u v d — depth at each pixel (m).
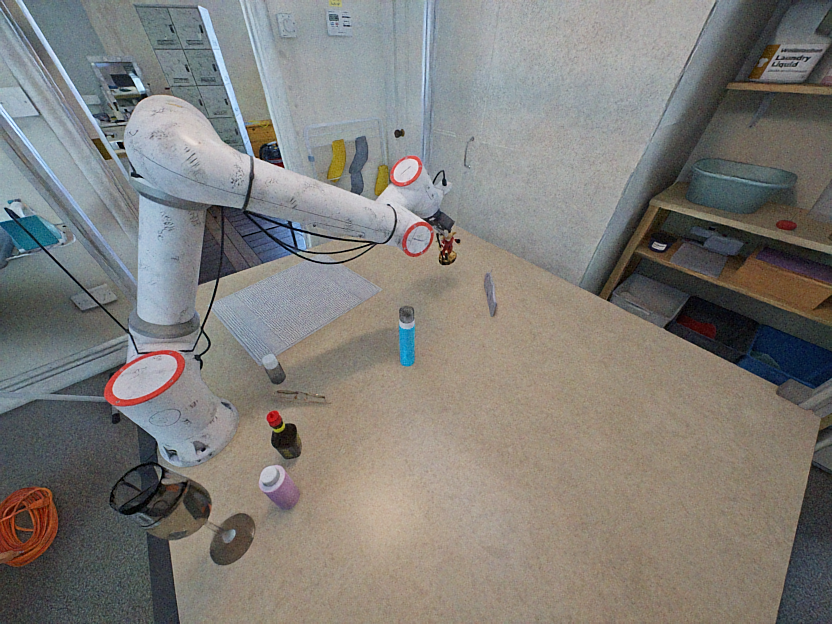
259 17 1.350
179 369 0.521
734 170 1.263
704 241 1.502
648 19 0.837
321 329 0.891
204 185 0.378
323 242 2.186
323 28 1.530
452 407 0.697
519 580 0.469
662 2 0.805
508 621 0.435
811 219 1.129
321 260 1.179
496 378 0.758
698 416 0.679
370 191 2.161
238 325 0.900
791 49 1.012
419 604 0.449
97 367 1.649
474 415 0.681
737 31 0.942
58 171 1.214
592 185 1.121
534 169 1.266
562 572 0.476
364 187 2.167
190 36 2.948
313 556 0.491
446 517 0.532
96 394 1.571
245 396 0.719
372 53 1.739
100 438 1.393
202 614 0.441
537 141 1.211
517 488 0.568
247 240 2.845
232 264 2.527
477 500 0.553
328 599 0.453
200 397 0.564
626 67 0.914
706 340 1.357
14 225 0.950
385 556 0.491
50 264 1.338
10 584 1.012
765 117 1.199
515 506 0.545
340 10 1.512
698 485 0.572
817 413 0.678
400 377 0.760
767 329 1.414
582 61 0.991
